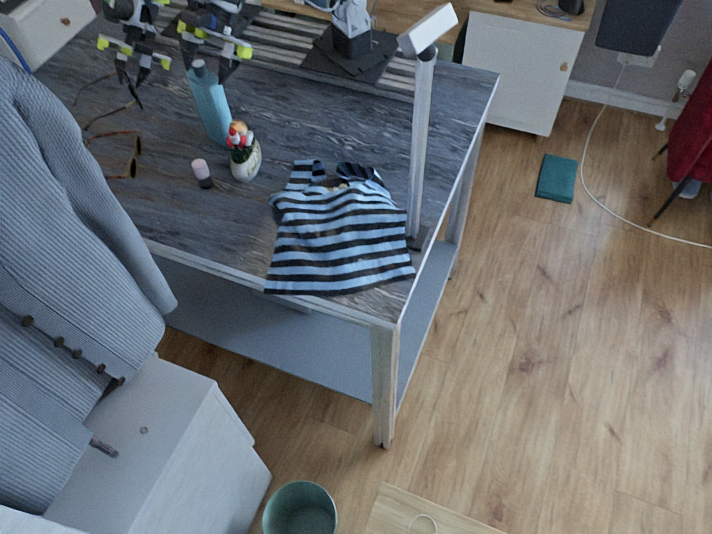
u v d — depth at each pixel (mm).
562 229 2223
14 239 592
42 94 584
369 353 1693
